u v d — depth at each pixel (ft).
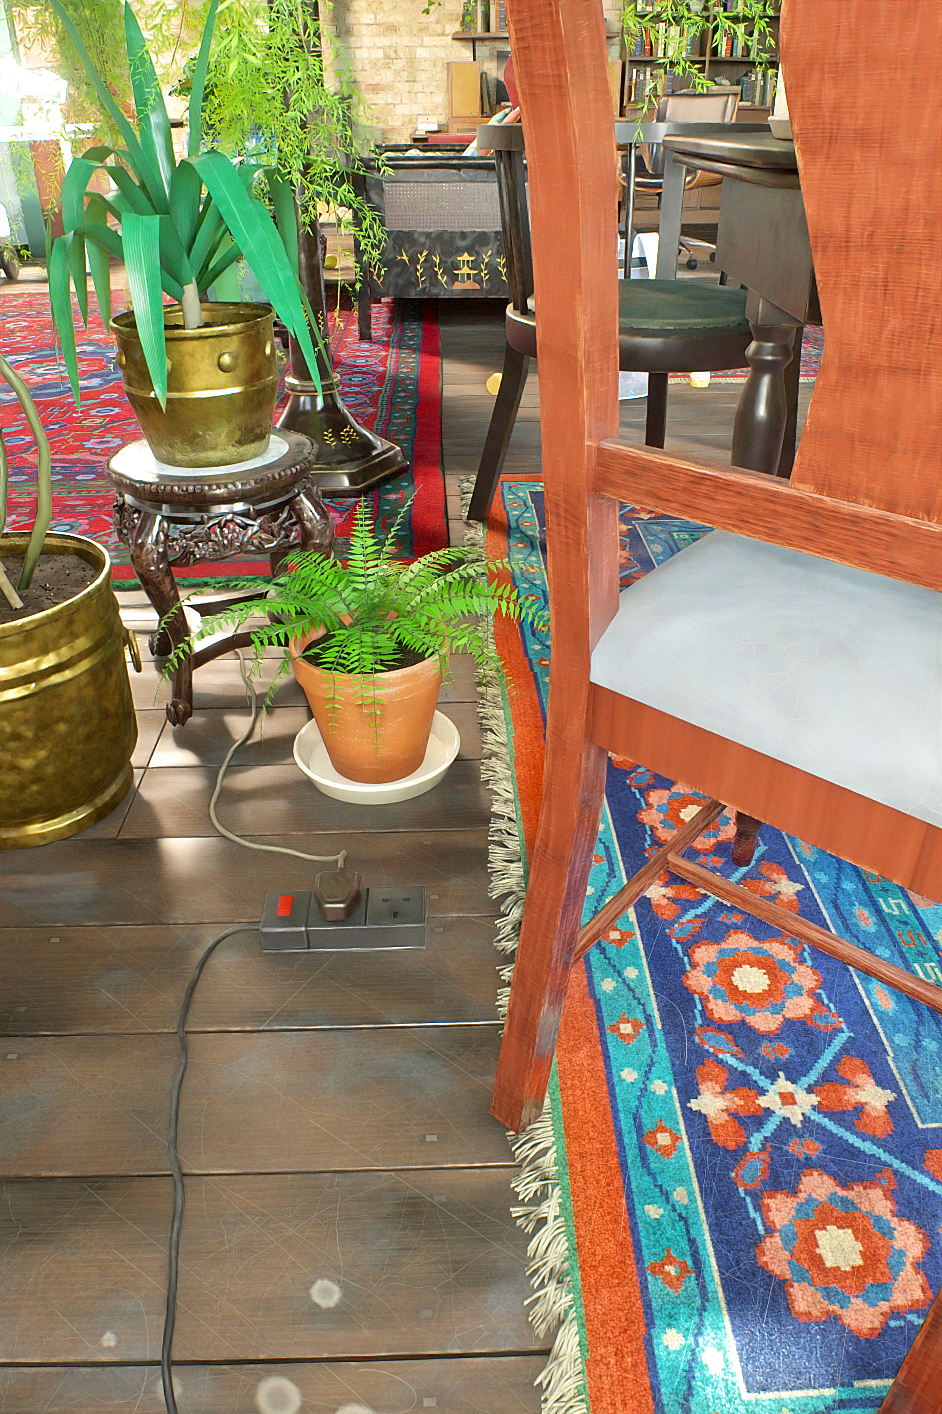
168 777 4.263
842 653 1.845
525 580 5.908
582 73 1.493
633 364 5.104
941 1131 2.712
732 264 3.421
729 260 3.460
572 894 2.424
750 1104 2.805
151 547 4.105
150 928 3.477
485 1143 2.740
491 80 23.983
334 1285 2.402
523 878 3.645
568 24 1.439
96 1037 3.065
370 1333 2.303
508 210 5.357
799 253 2.712
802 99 1.272
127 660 5.175
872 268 1.334
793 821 1.918
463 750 4.420
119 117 3.673
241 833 3.929
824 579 2.071
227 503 4.150
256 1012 3.149
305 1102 2.860
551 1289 2.360
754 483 1.656
